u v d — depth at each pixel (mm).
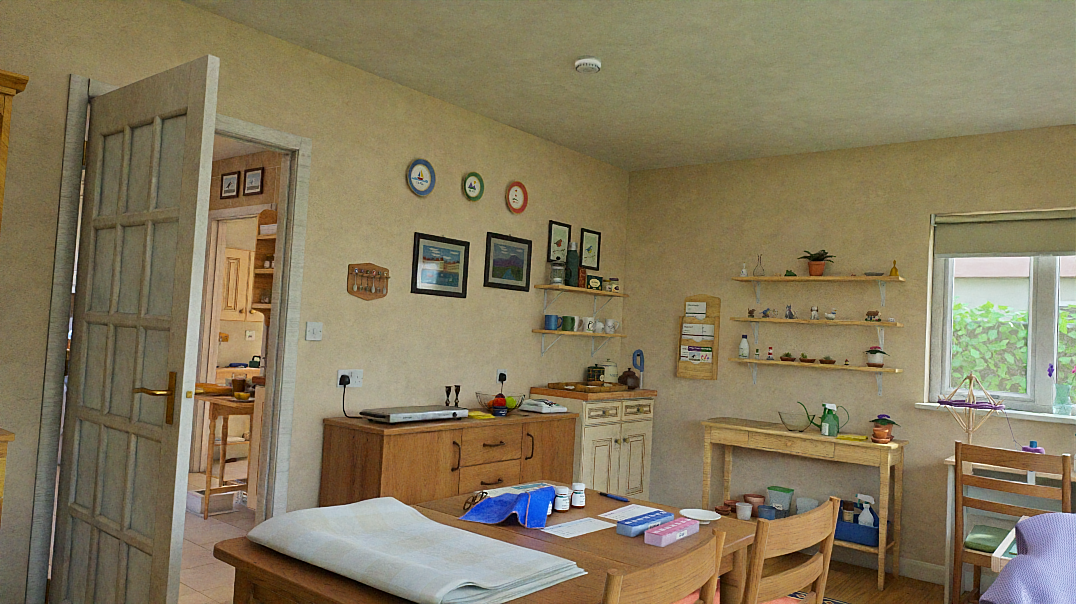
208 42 3037
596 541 1827
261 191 5483
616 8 2797
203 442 5900
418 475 3364
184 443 2126
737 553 2019
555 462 4154
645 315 5365
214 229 5956
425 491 3399
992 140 4077
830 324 4548
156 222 2313
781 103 3786
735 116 4046
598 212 5231
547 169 4776
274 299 3389
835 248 4562
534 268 4689
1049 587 1532
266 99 3241
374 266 3699
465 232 4206
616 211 5410
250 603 1620
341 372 3555
